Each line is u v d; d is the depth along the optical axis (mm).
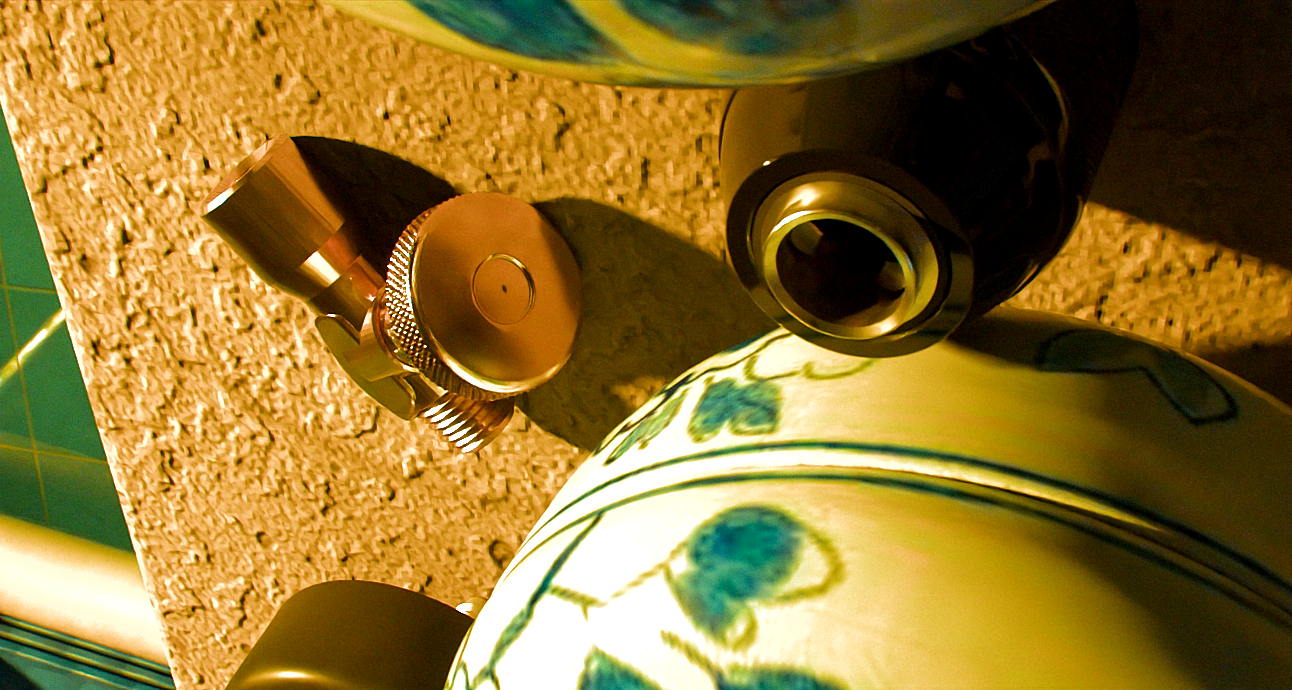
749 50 146
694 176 269
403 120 283
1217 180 238
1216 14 224
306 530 358
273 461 348
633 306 289
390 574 357
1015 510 193
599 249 285
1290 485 204
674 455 217
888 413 207
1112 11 218
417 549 349
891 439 203
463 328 269
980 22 143
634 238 281
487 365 270
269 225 284
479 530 338
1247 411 212
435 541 345
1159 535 193
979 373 211
